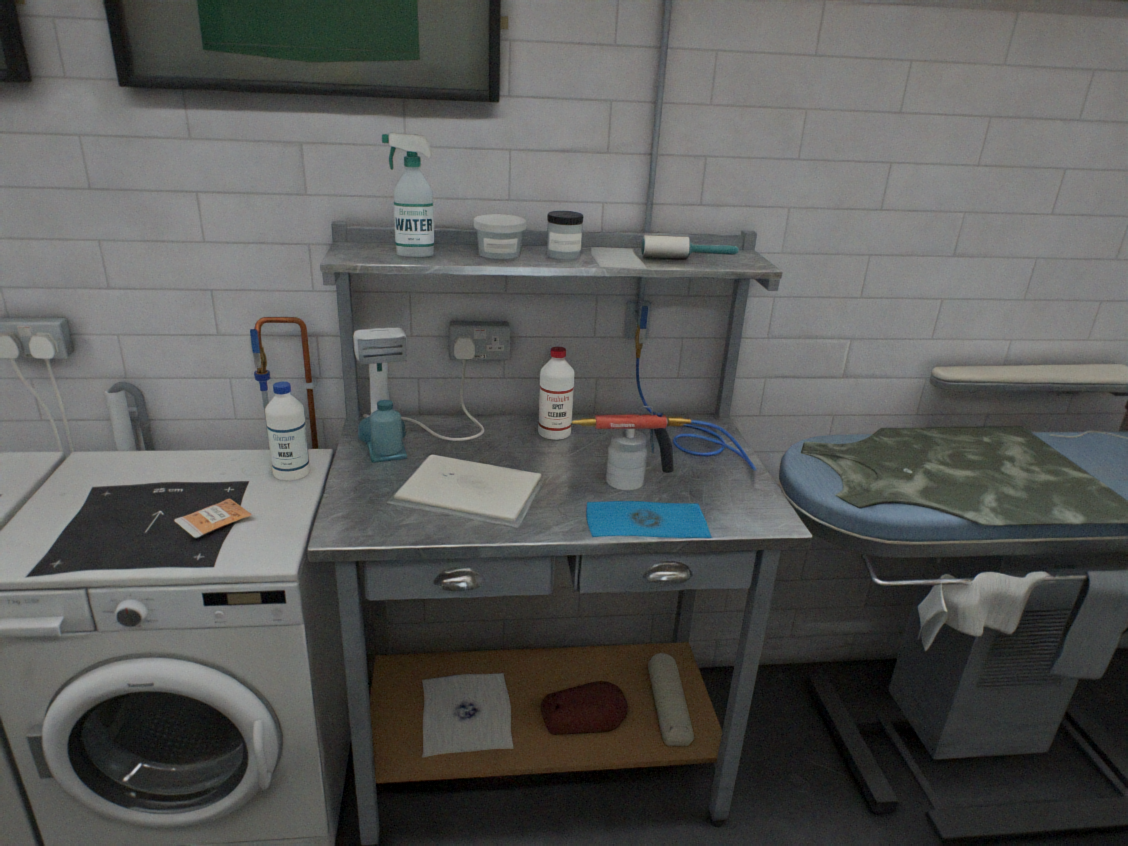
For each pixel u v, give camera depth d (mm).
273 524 1646
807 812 2084
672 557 1627
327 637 1840
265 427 2019
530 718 2064
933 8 1764
